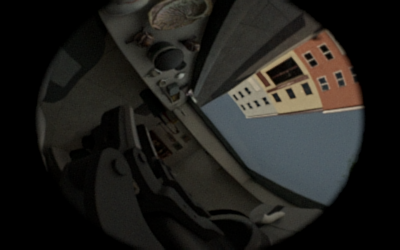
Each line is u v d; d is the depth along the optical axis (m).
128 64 0.534
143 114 1.957
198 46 0.197
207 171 2.665
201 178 2.426
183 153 5.253
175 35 0.155
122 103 1.004
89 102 0.480
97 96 0.532
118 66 0.469
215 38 0.181
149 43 0.107
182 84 0.556
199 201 1.444
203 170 2.847
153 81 0.334
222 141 1.132
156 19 0.066
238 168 1.211
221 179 1.952
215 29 0.147
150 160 0.059
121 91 0.790
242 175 1.218
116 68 0.471
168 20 0.086
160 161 0.061
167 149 4.762
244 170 1.229
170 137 4.500
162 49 0.148
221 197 1.329
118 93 0.777
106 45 0.205
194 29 0.155
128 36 0.082
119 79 0.614
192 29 0.153
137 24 0.063
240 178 1.208
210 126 1.118
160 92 0.476
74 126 0.408
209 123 1.118
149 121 2.916
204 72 0.424
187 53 0.273
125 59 0.457
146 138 0.068
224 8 0.061
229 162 1.190
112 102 0.813
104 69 0.376
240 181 1.206
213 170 2.553
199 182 2.259
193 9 0.068
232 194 1.280
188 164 3.972
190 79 0.548
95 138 0.776
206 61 0.315
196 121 1.151
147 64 0.218
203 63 0.332
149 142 0.066
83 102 0.402
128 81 0.740
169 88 0.449
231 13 0.074
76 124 0.432
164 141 5.113
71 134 0.385
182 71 0.396
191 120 1.141
